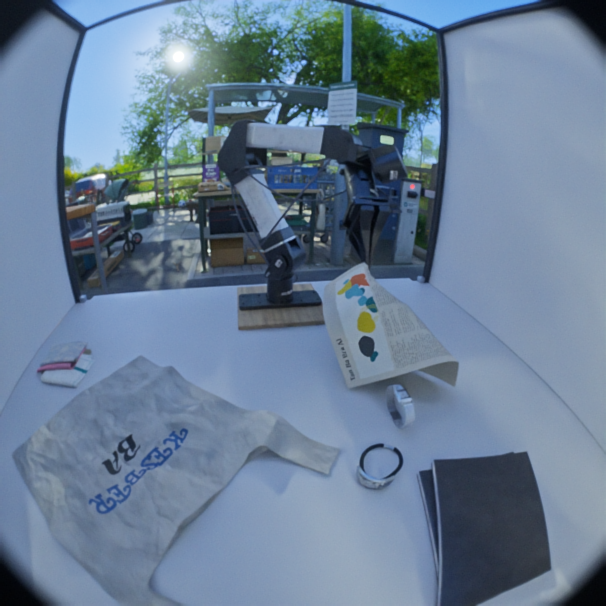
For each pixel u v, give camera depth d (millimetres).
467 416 405
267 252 647
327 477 322
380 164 477
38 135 363
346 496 296
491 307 641
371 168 524
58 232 575
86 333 562
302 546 234
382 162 475
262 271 2983
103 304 696
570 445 291
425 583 171
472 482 275
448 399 445
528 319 516
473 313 712
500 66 389
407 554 214
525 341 525
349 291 479
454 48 510
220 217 2837
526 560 135
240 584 181
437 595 146
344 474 326
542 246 457
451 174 728
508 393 442
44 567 85
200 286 2605
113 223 2894
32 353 444
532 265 494
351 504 285
